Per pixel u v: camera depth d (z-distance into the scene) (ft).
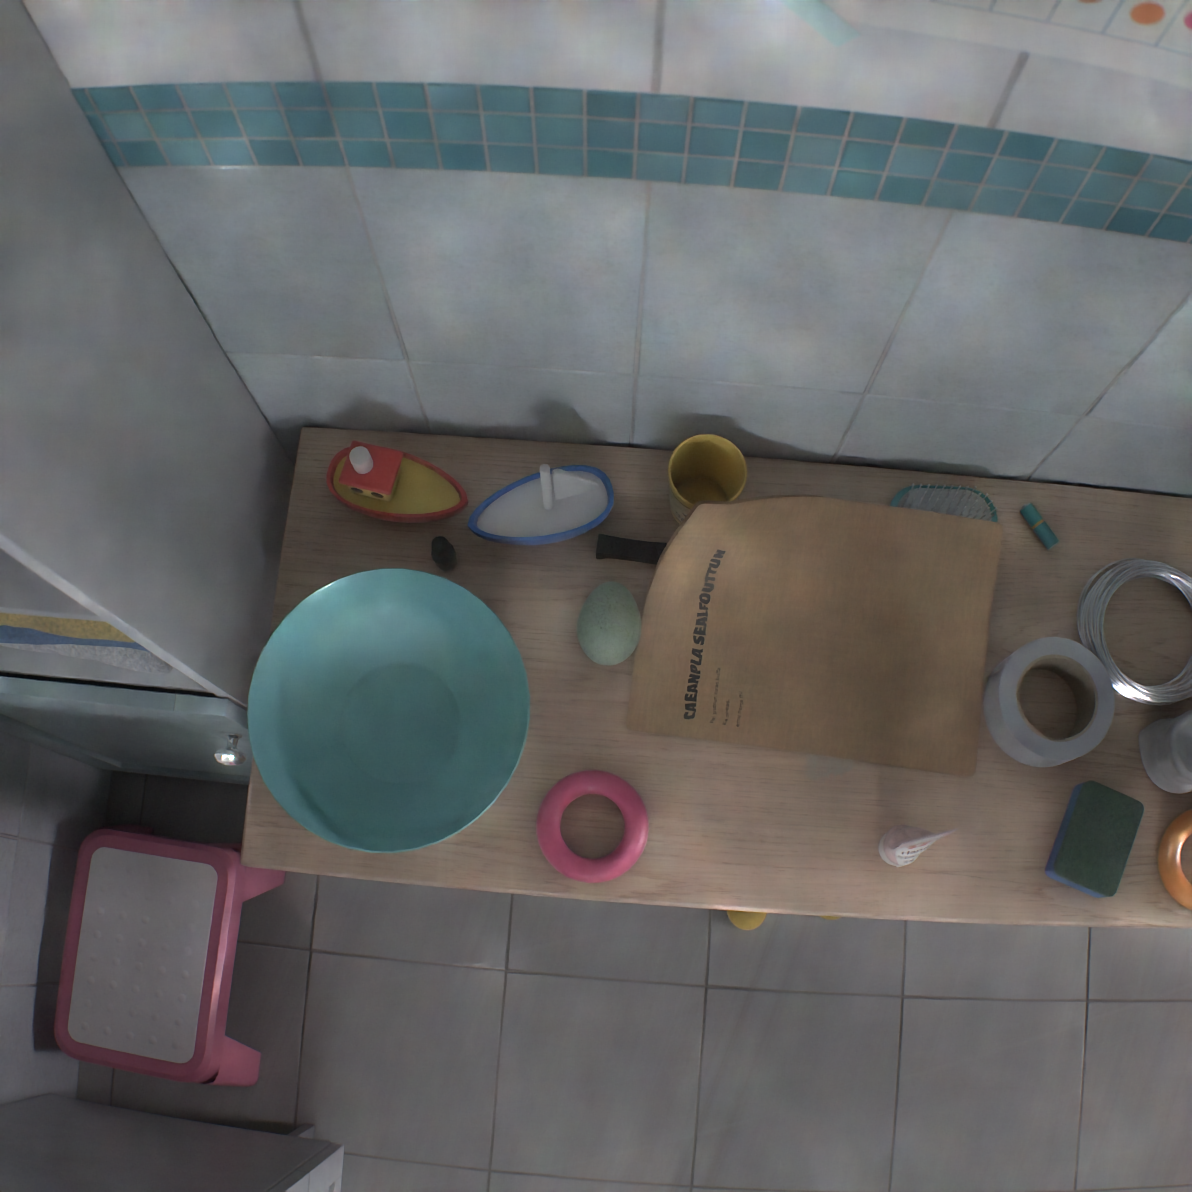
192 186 2.640
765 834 3.611
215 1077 5.664
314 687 3.663
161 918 5.302
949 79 2.109
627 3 2.005
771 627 3.761
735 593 3.780
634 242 2.784
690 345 3.255
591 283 2.982
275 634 3.494
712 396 3.553
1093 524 3.862
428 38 2.127
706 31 2.059
